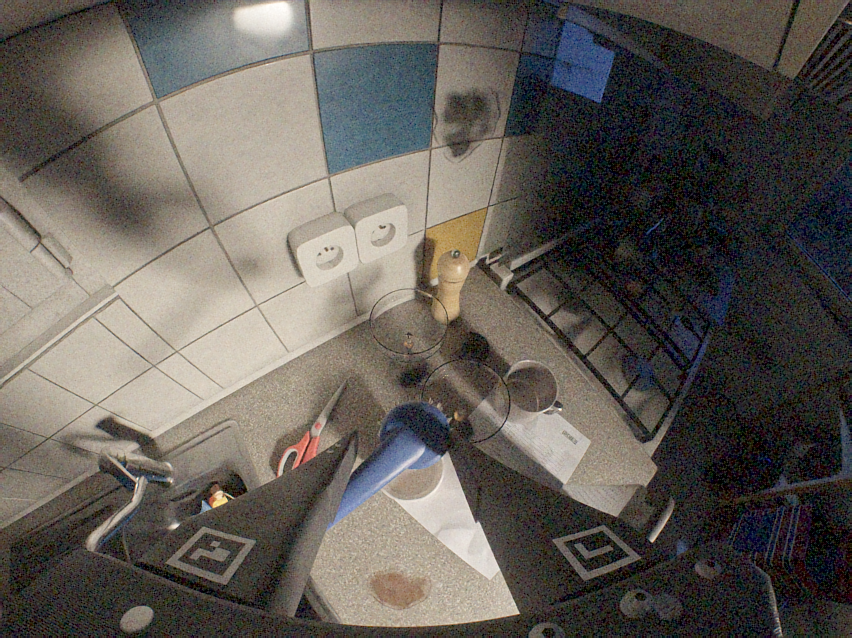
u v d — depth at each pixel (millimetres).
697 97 719
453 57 262
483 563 339
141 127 136
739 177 907
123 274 206
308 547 66
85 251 158
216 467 382
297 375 495
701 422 1334
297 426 444
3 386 125
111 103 104
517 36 267
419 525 372
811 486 494
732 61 281
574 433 461
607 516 67
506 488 95
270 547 53
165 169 178
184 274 267
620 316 668
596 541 56
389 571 327
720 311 670
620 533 56
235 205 259
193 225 239
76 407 227
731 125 802
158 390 339
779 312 948
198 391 407
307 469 106
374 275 498
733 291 1211
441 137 356
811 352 792
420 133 333
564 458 436
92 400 246
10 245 96
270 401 462
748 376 1192
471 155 413
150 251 218
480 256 667
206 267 284
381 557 339
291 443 426
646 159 785
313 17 157
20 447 163
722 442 1242
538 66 324
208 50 129
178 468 363
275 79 187
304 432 439
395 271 525
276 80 189
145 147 150
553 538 61
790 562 382
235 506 67
